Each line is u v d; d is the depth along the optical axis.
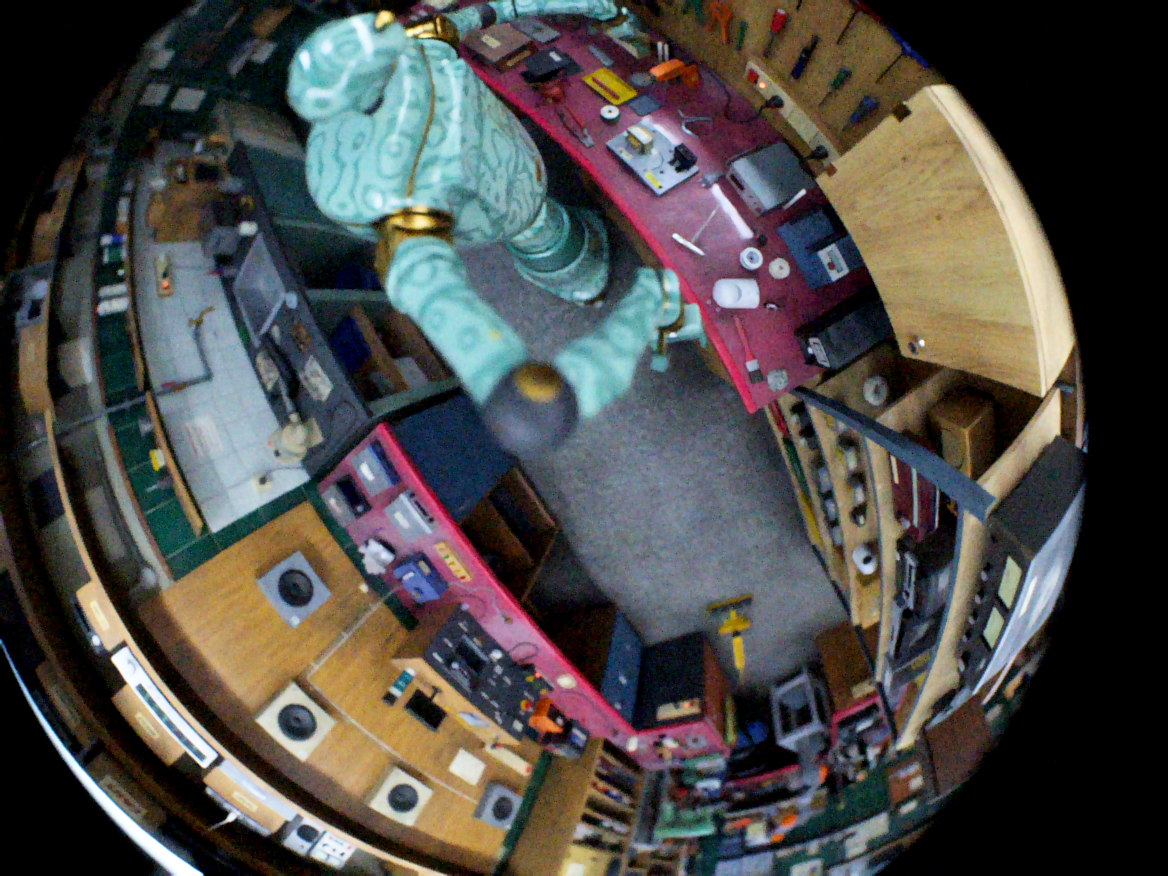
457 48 0.293
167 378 0.996
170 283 1.041
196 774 0.365
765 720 2.202
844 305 0.599
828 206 0.516
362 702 1.119
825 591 1.671
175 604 0.709
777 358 0.766
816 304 0.672
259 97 1.266
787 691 1.834
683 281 0.791
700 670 1.755
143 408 0.856
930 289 0.246
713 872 1.012
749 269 0.716
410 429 1.434
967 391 0.330
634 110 0.630
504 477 1.884
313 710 0.888
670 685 1.791
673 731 1.461
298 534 1.329
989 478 0.156
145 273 0.907
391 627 1.471
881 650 0.581
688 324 0.506
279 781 0.609
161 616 0.634
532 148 0.545
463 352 0.326
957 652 0.183
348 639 1.259
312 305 1.342
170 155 0.960
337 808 0.675
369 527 1.495
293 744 0.729
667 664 1.983
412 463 1.307
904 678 0.493
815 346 0.621
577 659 1.882
